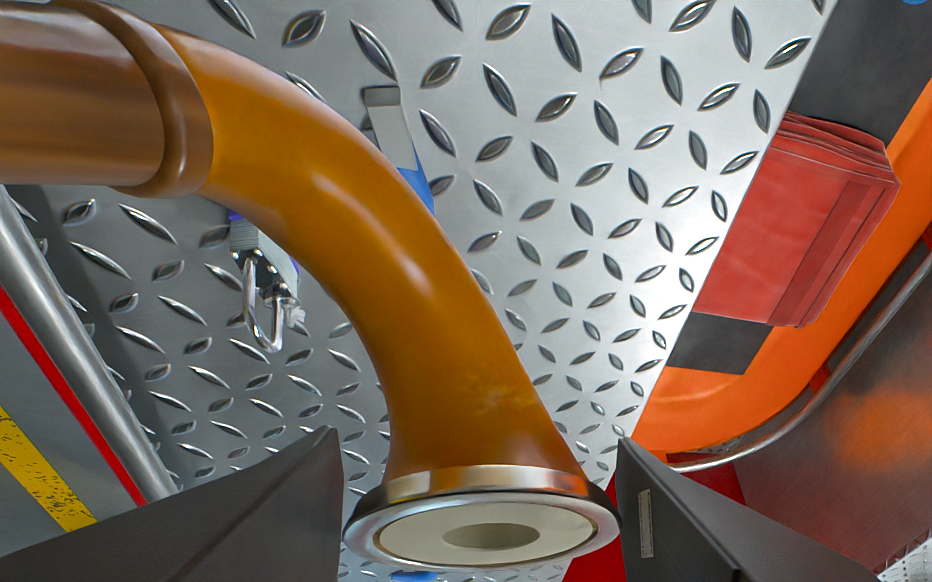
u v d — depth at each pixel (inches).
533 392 5.33
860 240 42.21
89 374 14.27
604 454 26.86
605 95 14.14
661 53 13.65
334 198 3.92
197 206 14.37
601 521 5.36
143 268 15.37
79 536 2.88
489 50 12.91
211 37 11.83
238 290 16.39
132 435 16.22
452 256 4.75
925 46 35.19
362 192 4.03
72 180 2.79
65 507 78.10
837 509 55.26
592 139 14.93
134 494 23.16
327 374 19.52
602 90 14.03
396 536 5.05
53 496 75.94
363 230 4.14
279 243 4.16
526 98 13.84
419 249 4.47
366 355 19.20
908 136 40.11
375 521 4.58
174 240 14.93
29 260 11.92
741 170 16.49
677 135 15.30
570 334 20.31
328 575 4.66
